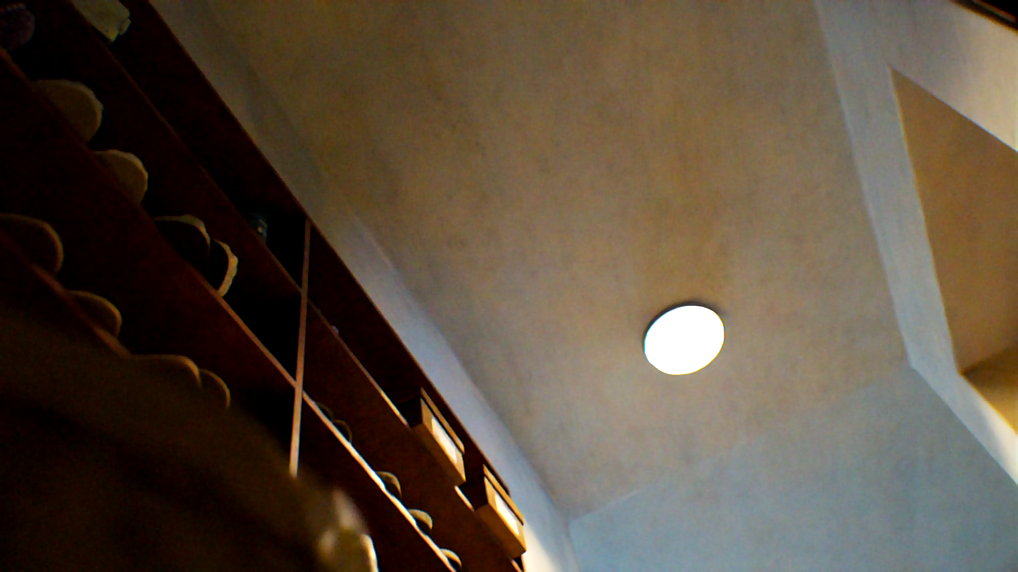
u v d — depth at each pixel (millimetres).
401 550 1688
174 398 280
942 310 2439
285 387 1437
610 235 2491
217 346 1373
